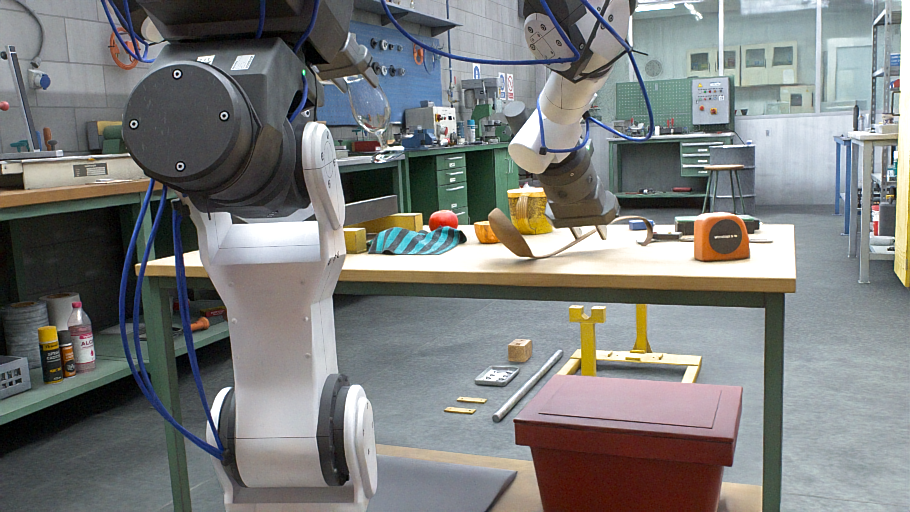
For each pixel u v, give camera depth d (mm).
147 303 3077
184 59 819
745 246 1249
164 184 777
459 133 7168
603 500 1547
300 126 909
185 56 824
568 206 1312
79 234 3722
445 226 1596
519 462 1918
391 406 3037
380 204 1724
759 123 9452
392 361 3647
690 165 9216
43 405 2718
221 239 1006
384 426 2830
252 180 814
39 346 2873
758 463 2368
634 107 9911
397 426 2824
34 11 3451
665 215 8936
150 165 732
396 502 1721
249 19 873
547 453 1563
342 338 4113
